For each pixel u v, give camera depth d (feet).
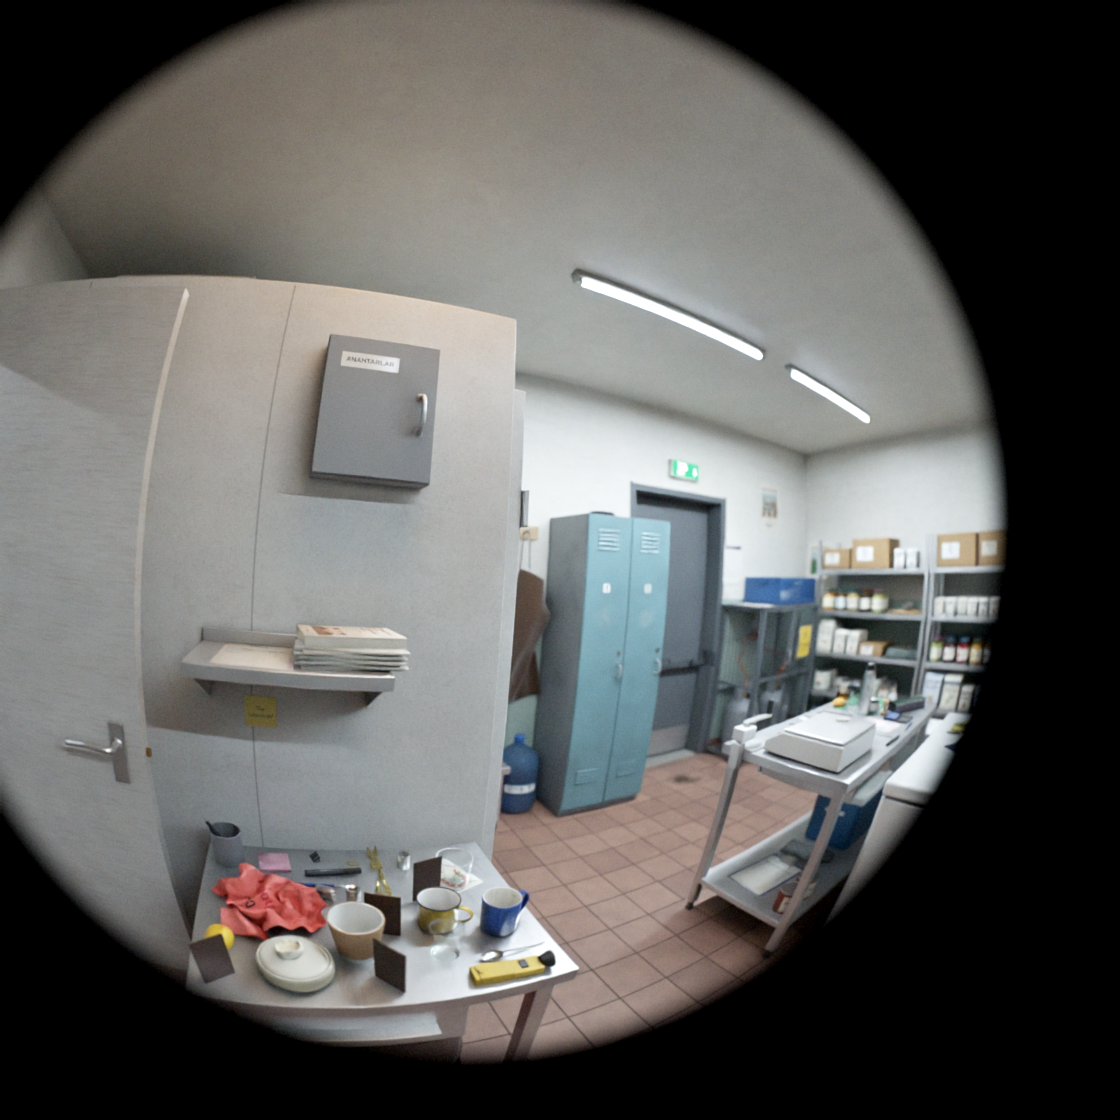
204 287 3.336
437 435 3.886
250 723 3.278
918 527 8.865
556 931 4.655
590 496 10.409
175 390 3.250
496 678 3.915
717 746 11.253
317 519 3.560
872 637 10.044
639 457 10.911
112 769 2.522
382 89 3.000
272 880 2.463
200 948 1.443
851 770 3.415
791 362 7.431
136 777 2.583
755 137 2.814
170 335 2.881
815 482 12.829
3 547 2.359
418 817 3.624
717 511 11.872
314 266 6.190
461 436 3.948
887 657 8.584
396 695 3.654
